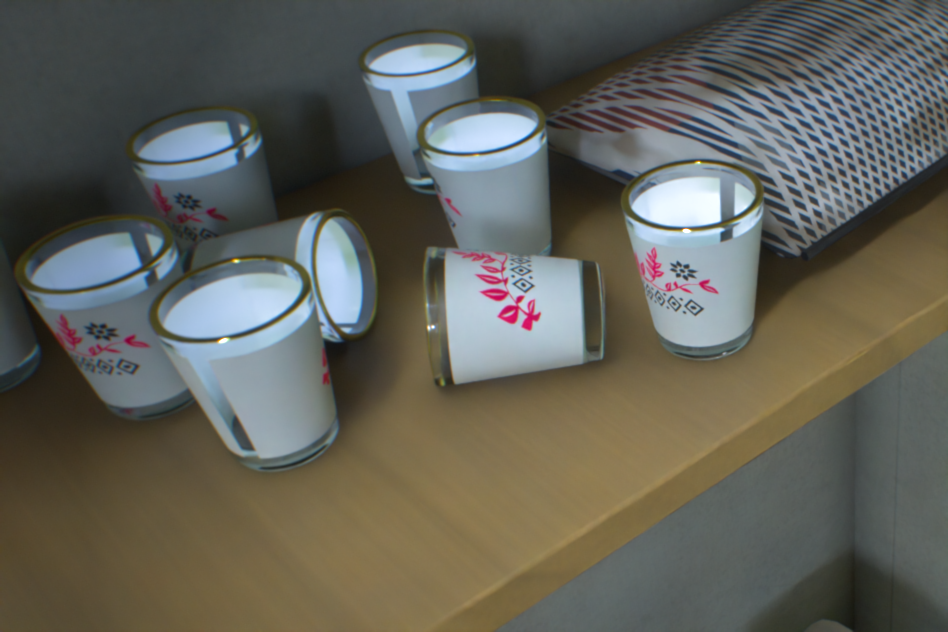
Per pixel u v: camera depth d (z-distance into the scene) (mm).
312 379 393
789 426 433
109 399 424
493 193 458
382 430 422
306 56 534
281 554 378
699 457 405
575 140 529
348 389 441
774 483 948
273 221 494
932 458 937
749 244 415
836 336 452
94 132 488
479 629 367
